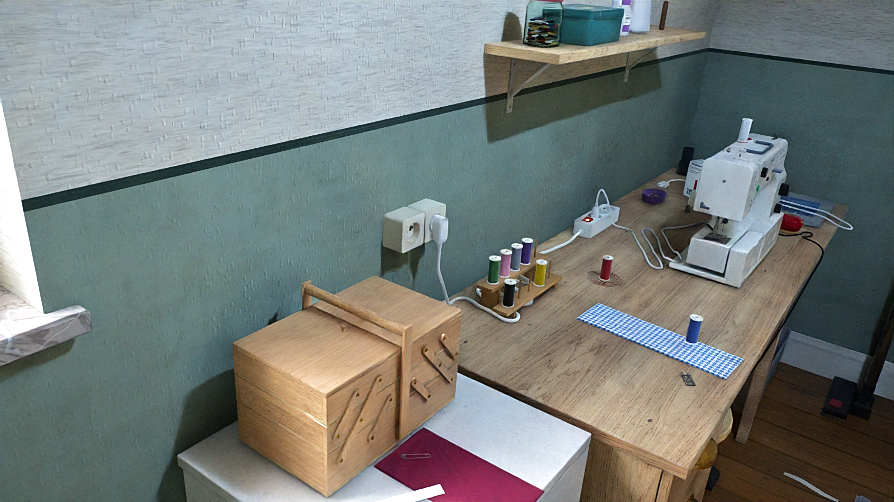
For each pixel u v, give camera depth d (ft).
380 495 3.111
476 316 4.701
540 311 4.823
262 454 3.277
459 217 4.874
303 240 3.654
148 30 2.632
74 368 2.787
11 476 2.700
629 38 5.349
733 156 5.299
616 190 7.308
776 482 6.926
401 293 3.690
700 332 4.681
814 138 8.111
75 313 2.630
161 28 2.672
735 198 5.145
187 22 2.754
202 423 3.442
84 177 2.594
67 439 2.853
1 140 2.380
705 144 8.877
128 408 3.055
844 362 8.609
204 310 3.246
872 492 6.875
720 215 5.249
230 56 2.962
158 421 3.213
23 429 2.685
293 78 3.280
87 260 2.699
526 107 5.205
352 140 3.740
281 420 3.089
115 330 2.890
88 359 2.826
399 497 3.094
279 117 3.279
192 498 3.311
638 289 5.243
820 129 8.046
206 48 2.857
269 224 3.424
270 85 3.181
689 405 3.893
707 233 5.557
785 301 5.203
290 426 3.059
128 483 3.174
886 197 7.852
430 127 4.286
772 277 5.599
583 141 6.245
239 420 3.312
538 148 5.560
